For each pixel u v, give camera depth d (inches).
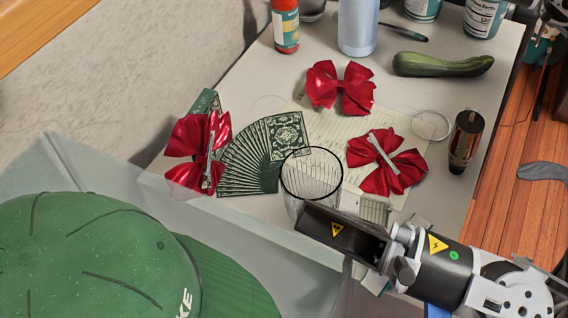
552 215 67.52
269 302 15.97
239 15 34.75
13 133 20.81
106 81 24.85
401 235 16.23
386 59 34.88
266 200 27.18
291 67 33.94
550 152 74.49
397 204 27.31
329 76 33.55
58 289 12.45
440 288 15.93
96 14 22.95
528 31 41.20
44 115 21.99
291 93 32.39
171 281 13.80
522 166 71.86
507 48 36.21
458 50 35.83
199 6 30.11
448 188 28.21
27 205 14.03
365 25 32.70
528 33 41.34
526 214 67.44
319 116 31.14
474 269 16.08
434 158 29.52
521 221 66.71
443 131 30.89
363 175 28.44
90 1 9.74
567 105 73.66
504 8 34.27
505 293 15.69
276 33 33.58
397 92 32.87
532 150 74.58
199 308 15.49
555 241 65.14
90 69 23.64
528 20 40.52
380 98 32.45
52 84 21.87
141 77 27.20
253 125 30.17
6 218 13.62
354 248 16.41
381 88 33.04
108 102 25.43
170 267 13.92
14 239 13.17
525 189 70.03
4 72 8.51
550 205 68.53
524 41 41.95
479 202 68.33
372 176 27.90
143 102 28.00
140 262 13.15
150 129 29.36
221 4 32.25
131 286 12.78
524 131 76.91
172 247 14.66
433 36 36.71
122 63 25.50
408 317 25.00
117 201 14.81
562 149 74.96
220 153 29.06
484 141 30.52
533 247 64.33
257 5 36.68
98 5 22.90
